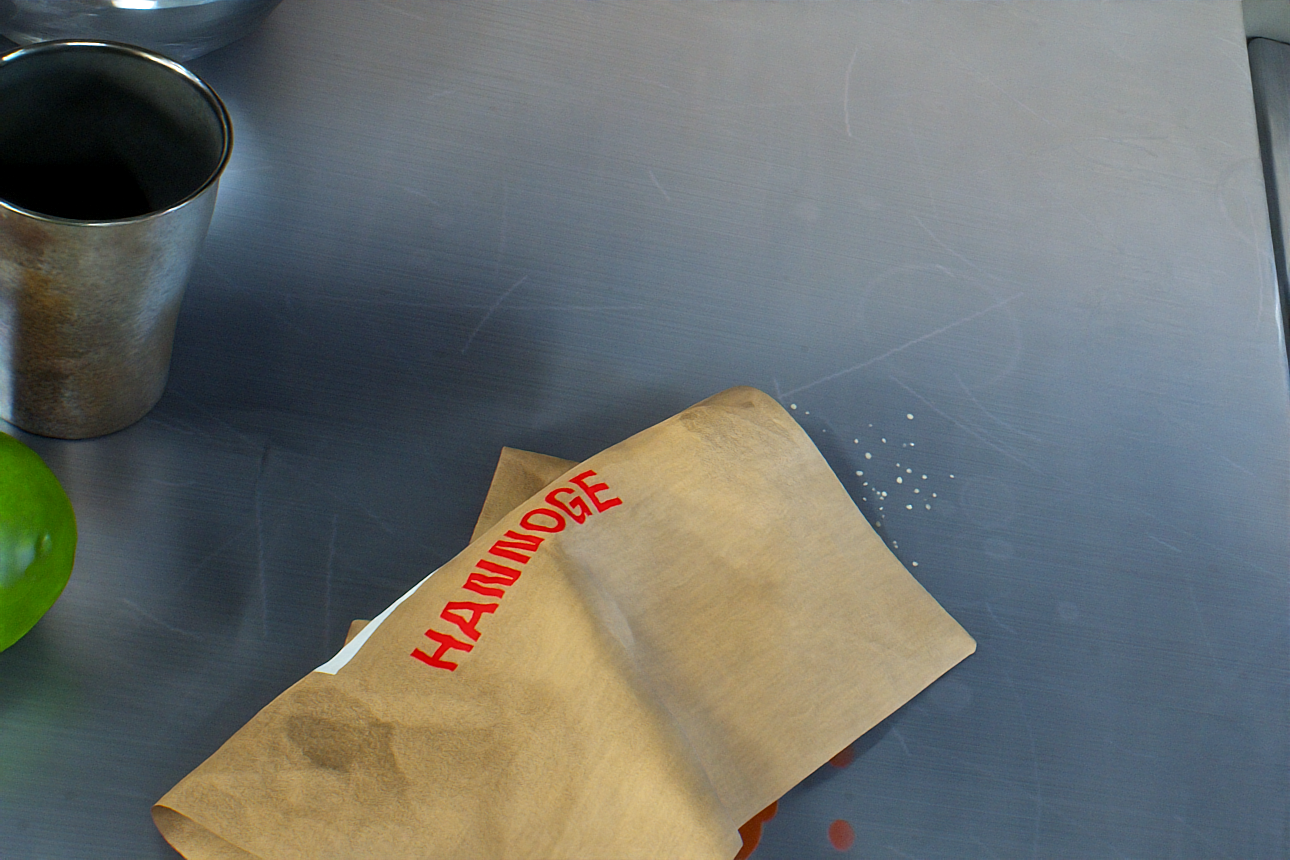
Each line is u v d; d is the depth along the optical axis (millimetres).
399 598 771
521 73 962
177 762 706
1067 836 789
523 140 936
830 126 1000
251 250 853
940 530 864
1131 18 1123
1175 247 1017
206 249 846
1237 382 970
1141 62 1101
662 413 861
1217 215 1041
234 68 913
